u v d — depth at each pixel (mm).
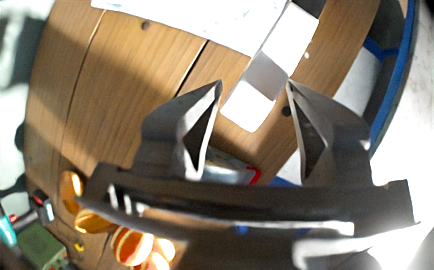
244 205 60
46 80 319
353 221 66
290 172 856
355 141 61
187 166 96
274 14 215
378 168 202
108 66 282
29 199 374
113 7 250
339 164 60
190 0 230
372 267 203
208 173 223
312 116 85
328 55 217
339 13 197
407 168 188
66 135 339
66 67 300
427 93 153
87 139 327
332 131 63
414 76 156
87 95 303
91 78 293
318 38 214
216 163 232
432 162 169
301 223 72
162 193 68
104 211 53
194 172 107
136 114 292
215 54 247
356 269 224
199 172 116
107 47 274
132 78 279
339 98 729
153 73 270
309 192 58
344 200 52
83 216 286
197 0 228
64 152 353
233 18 226
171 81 268
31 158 402
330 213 57
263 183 279
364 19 188
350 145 62
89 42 278
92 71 290
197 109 100
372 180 53
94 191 72
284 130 254
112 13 258
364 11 184
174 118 83
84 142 331
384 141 192
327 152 68
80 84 301
